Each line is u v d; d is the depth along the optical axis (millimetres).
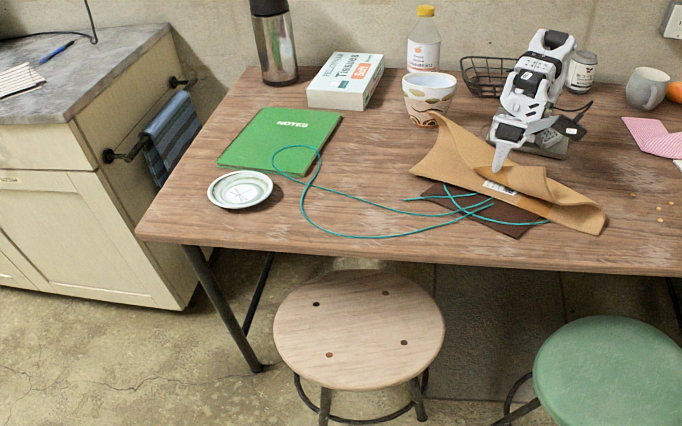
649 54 958
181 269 1336
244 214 760
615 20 912
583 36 961
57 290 1415
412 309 928
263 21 923
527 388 1202
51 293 1528
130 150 1027
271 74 1030
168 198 800
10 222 1143
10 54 1052
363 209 753
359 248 697
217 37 1111
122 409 1216
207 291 944
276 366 1305
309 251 717
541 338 1311
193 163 866
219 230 737
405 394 1220
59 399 1237
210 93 1258
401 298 949
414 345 869
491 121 915
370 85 976
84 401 1233
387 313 925
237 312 1446
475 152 776
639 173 783
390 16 1008
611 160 812
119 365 1321
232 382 1273
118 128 970
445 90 820
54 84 880
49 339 1391
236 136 903
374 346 873
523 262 666
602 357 814
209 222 751
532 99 650
